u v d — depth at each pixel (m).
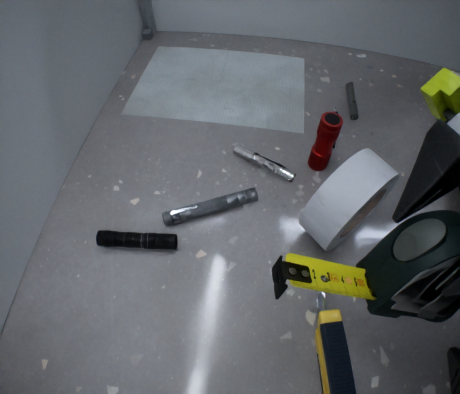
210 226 0.396
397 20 0.537
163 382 0.298
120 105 0.522
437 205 0.405
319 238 0.325
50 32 0.347
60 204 0.416
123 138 0.479
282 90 0.534
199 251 0.378
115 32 0.514
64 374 0.299
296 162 0.448
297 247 0.378
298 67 0.572
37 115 0.357
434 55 0.578
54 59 0.368
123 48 0.557
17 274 0.349
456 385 0.081
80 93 0.445
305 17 0.579
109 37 0.497
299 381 0.296
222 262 0.370
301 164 0.446
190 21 0.626
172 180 0.435
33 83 0.338
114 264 0.369
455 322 0.316
